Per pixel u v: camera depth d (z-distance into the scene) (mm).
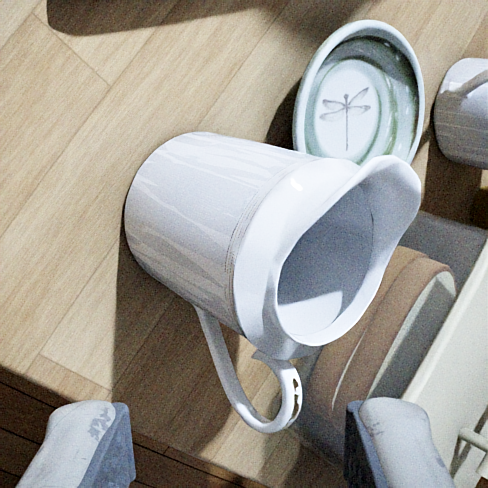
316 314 241
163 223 229
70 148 235
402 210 211
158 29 246
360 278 239
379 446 87
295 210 193
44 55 220
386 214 217
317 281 252
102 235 253
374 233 226
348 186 181
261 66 282
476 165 370
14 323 237
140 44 243
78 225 245
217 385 313
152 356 283
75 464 84
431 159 382
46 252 239
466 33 377
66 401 1086
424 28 349
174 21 249
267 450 351
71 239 244
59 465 84
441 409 307
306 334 216
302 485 383
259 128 290
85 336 258
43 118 226
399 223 216
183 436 307
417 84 320
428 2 346
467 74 357
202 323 260
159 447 1250
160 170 242
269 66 285
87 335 259
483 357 323
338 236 249
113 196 252
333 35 275
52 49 221
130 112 247
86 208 245
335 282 246
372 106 322
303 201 193
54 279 244
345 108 310
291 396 218
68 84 228
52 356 251
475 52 388
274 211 193
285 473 368
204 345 301
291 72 294
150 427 292
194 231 213
